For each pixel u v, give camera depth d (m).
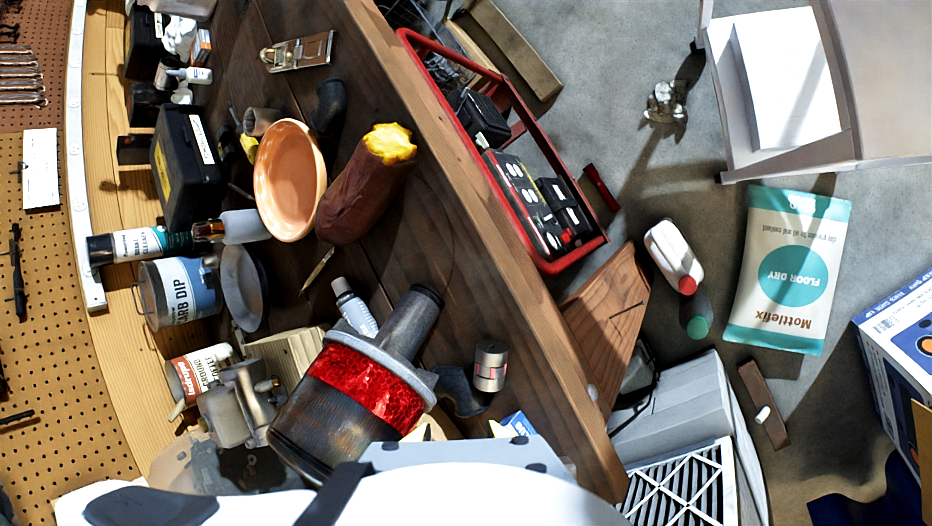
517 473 0.059
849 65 0.161
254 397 0.408
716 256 1.000
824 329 0.790
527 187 0.875
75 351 0.509
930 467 0.331
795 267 0.808
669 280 0.905
